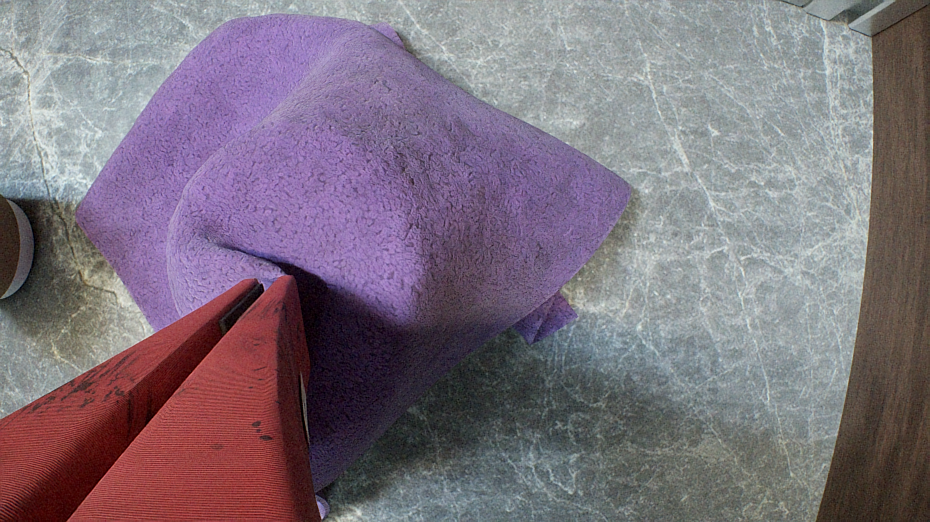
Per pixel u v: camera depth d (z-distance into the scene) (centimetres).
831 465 22.6
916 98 19.9
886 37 22.0
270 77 21.0
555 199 19.0
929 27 19.0
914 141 20.0
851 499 20.5
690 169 23.0
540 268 19.2
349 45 18.2
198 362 9.4
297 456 5.9
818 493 22.7
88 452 6.0
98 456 6.1
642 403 22.8
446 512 22.7
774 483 22.7
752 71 23.1
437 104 17.4
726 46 23.1
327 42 19.4
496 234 17.1
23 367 22.8
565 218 19.4
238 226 14.6
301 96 16.2
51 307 22.8
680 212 23.0
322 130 14.6
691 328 22.8
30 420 6.3
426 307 15.0
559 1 23.2
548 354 22.8
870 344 21.7
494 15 23.2
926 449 16.9
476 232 16.4
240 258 13.6
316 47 19.8
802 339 22.8
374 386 14.7
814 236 22.9
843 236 22.9
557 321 22.6
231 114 21.8
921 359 18.2
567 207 19.4
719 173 23.0
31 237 22.4
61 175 23.0
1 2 23.2
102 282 22.9
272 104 21.3
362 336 14.5
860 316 22.7
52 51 23.1
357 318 14.5
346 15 23.2
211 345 10.0
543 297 20.2
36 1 23.2
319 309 14.8
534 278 19.3
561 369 22.8
